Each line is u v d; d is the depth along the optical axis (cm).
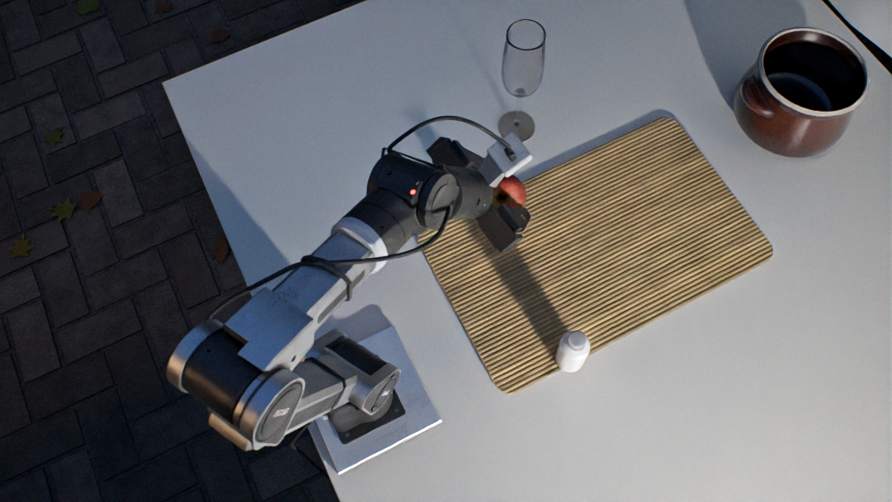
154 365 184.1
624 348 103.4
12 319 189.7
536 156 116.6
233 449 175.2
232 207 113.8
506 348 103.3
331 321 105.8
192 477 172.7
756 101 109.0
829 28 126.4
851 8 125.0
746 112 113.1
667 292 106.3
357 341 104.5
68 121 215.2
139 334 187.9
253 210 113.5
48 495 171.3
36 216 202.3
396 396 99.6
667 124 118.2
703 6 128.8
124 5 233.4
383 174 73.4
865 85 106.8
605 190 113.4
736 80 122.1
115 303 191.6
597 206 112.3
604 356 103.0
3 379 183.2
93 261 196.5
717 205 112.0
